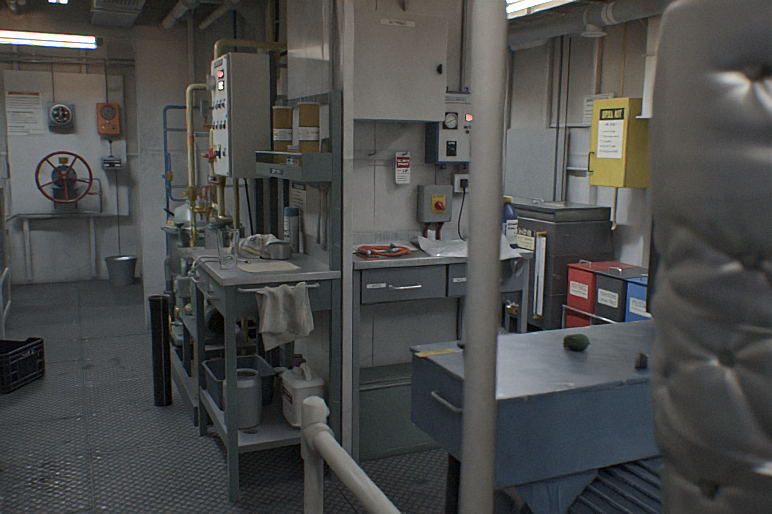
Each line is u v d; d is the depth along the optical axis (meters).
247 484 2.805
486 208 0.877
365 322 3.279
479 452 0.922
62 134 6.502
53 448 3.108
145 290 5.042
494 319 0.902
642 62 4.586
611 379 1.447
